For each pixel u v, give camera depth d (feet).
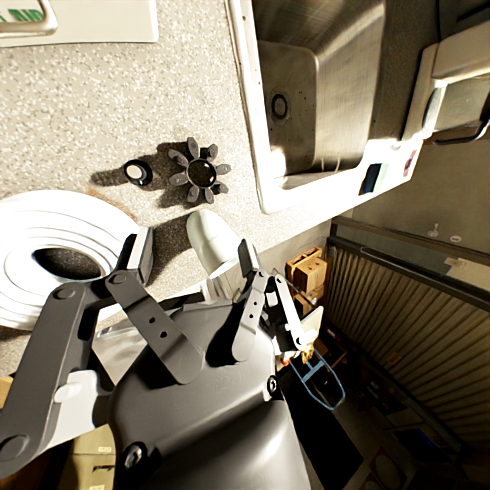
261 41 0.976
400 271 4.636
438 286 3.861
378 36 0.869
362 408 9.527
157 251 0.743
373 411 9.429
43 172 0.447
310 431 20.245
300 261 6.012
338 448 18.405
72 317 0.174
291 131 1.396
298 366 14.157
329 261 7.549
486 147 2.534
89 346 0.206
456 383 4.265
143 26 0.381
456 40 0.906
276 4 0.745
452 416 4.702
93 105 0.444
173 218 0.717
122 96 0.468
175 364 0.178
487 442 3.889
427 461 6.575
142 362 0.183
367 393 9.140
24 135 0.394
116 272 0.230
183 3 0.436
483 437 3.972
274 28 0.900
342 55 1.070
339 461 17.443
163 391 0.175
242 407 0.195
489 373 3.460
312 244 6.594
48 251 0.531
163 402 0.168
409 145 1.641
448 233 3.536
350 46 1.006
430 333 4.548
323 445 18.932
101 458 2.025
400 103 1.236
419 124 1.321
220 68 0.564
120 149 0.523
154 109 0.523
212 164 0.639
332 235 6.881
